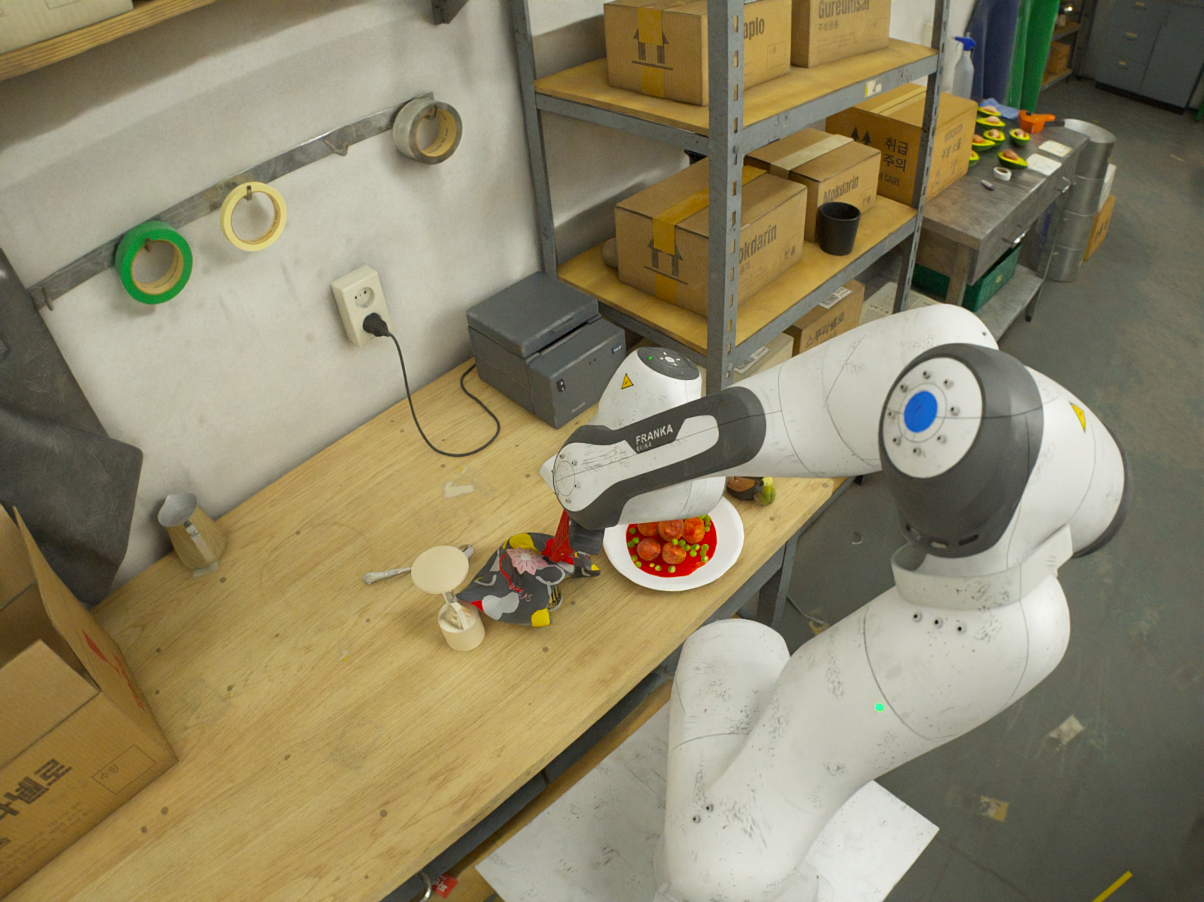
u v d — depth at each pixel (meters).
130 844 0.791
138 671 0.997
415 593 1.089
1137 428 2.323
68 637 0.720
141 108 0.826
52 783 0.729
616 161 1.536
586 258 1.550
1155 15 4.600
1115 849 1.347
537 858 0.827
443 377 1.458
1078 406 0.392
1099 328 2.762
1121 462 0.418
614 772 0.906
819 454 0.551
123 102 0.803
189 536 1.094
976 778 1.546
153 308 0.984
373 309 1.239
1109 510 0.407
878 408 0.498
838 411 0.524
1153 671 1.655
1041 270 2.637
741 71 0.948
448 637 0.994
